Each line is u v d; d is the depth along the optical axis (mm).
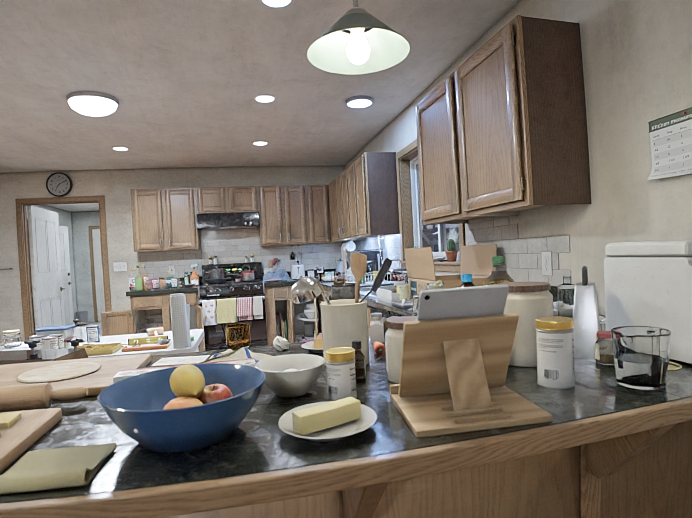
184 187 5624
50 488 567
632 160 1555
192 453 680
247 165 5728
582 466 1018
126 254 5479
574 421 720
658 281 1037
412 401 839
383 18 2246
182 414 630
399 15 2223
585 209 1803
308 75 2941
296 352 1378
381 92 3335
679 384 855
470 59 2014
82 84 2811
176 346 2383
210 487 578
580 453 1021
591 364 1049
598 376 951
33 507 529
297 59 2684
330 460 638
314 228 5684
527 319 1057
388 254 4423
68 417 858
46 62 2452
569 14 1799
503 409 767
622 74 1565
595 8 1658
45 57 2391
